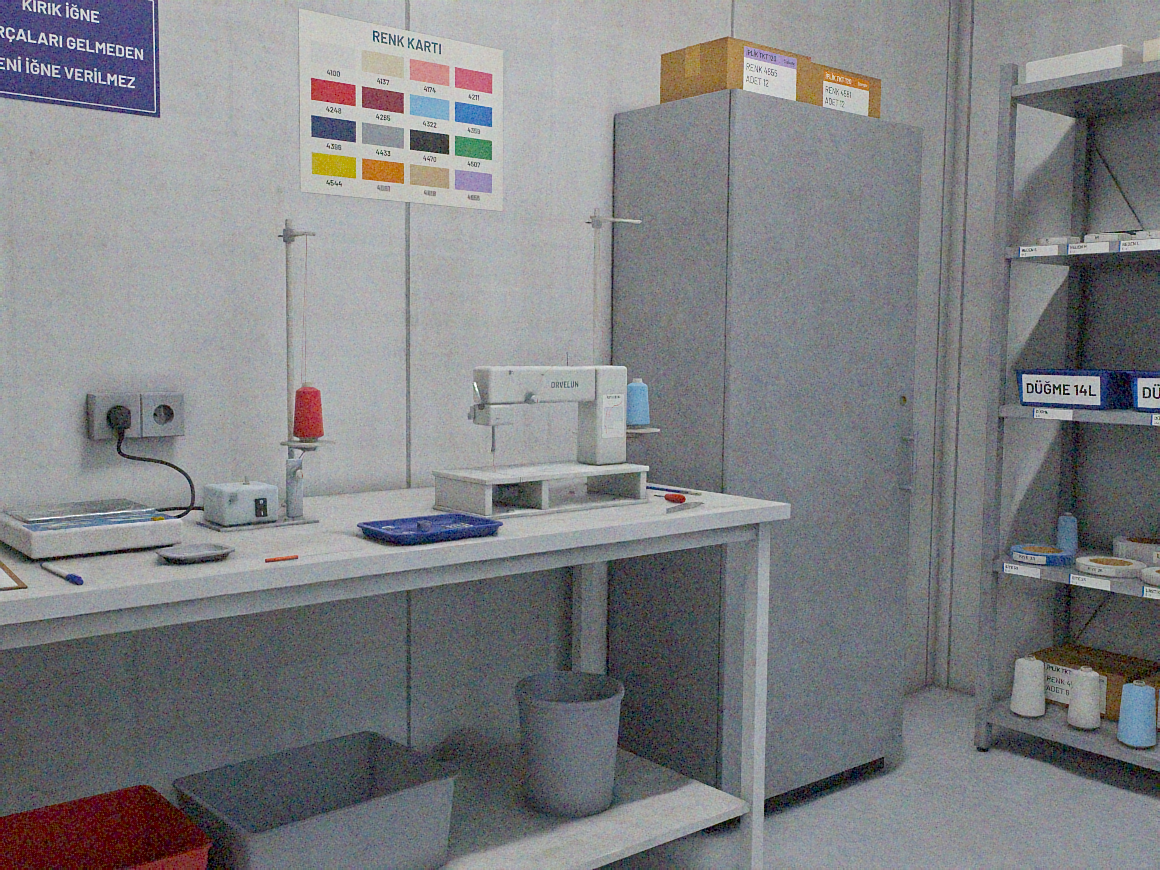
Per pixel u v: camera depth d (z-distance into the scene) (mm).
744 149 2534
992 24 3614
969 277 3715
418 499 2342
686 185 2633
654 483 2761
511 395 2162
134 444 2146
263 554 1728
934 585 3842
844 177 2758
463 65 2540
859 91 2927
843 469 2833
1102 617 3423
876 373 2890
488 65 2581
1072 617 3495
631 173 2776
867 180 2814
